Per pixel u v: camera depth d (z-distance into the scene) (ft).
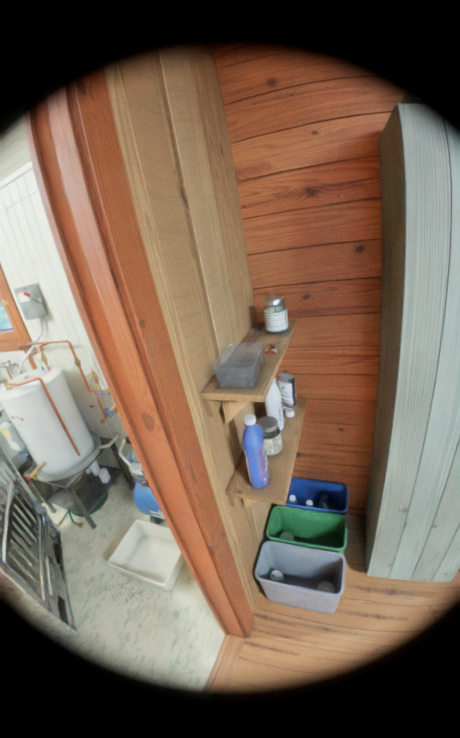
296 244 3.499
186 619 4.075
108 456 7.268
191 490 2.253
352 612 3.755
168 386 1.948
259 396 2.278
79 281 1.629
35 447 5.291
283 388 3.761
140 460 2.199
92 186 1.345
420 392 2.473
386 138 2.208
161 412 1.939
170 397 1.971
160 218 1.949
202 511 2.407
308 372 4.260
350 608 3.816
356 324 3.704
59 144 1.268
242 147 3.169
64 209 1.437
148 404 1.917
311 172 3.071
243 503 3.590
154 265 1.897
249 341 3.389
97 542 5.603
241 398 2.348
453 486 2.788
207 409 2.579
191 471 2.239
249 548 3.836
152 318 1.785
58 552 5.146
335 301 3.661
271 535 4.557
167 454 2.104
